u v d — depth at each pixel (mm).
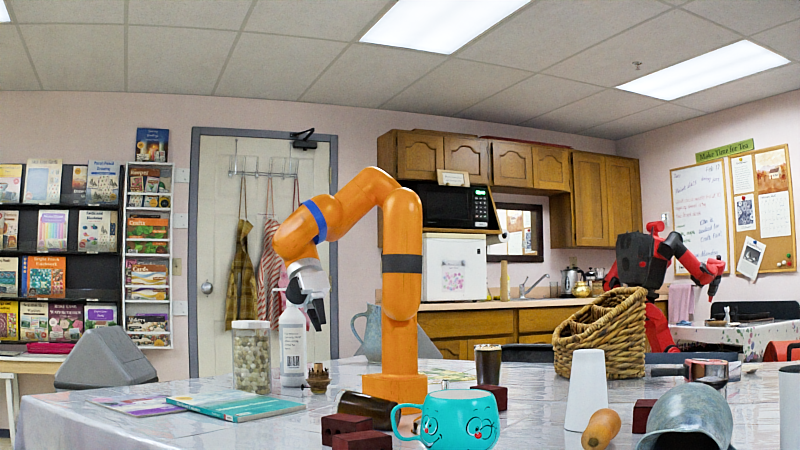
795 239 3712
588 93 4177
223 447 1025
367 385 1404
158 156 3953
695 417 697
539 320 4348
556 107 4557
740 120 4173
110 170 3820
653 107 4420
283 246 1340
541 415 1284
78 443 1175
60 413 1223
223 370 4080
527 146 4780
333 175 4462
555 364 1892
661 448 834
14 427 3218
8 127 3584
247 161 4234
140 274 3861
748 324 3433
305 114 4421
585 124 5024
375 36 3247
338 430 1052
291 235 1339
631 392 1486
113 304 3803
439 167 4444
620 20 2908
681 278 4782
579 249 5288
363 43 3335
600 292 4684
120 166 3882
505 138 4715
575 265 5255
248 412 1279
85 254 3759
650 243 3449
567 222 4953
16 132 3608
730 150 4261
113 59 3306
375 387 1376
